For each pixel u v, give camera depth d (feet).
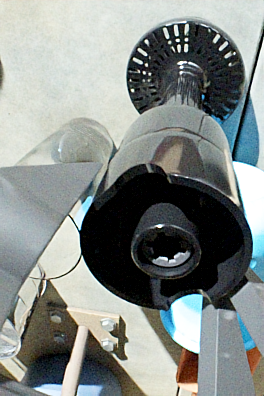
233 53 0.951
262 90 1.083
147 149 0.366
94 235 0.359
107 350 1.368
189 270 0.357
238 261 0.382
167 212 0.352
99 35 0.943
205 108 0.984
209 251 0.449
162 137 0.393
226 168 0.398
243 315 0.364
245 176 1.013
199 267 0.431
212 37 0.919
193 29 0.904
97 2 0.907
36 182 0.250
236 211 0.342
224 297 0.416
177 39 0.985
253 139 1.140
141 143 0.385
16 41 0.902
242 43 1.019
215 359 0.354
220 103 0.988
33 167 0.266
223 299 0.413
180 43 0.907
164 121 0.446
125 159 0.360
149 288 0.393
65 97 0.991
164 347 1.461
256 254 0.880
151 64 0.915
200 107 0.701
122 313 1.346
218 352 0.361
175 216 0.349
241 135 1.131
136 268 0.410
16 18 0.878
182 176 0.320
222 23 0.988
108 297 1.303
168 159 0.344
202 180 0.328
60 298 1.274
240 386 0.351
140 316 1.365
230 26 0.995
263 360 1.595
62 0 0.886
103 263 0.365
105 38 0.949
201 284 0.404
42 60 0.938
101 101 1.016
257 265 0.908
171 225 0.335
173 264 0.364
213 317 0.395
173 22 0.895
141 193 0.430
